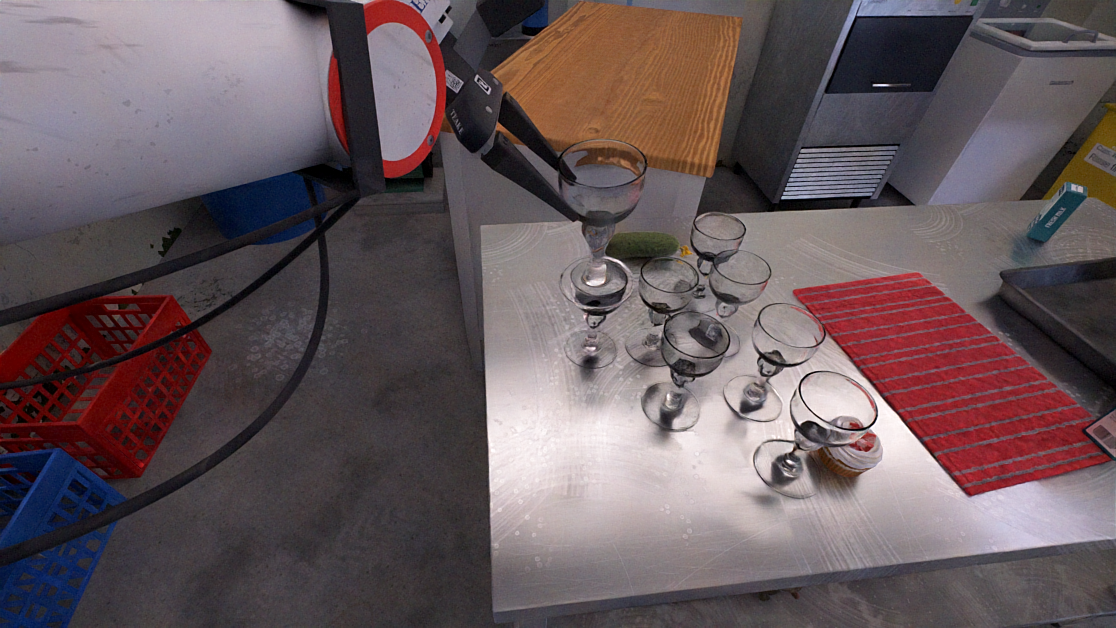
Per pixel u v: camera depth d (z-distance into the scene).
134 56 0.151
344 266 2.144
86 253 1.762
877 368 0.723
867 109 2.107
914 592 1.065
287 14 0.199
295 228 2.263
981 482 0.596
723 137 2.746
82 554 1.271
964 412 0.669
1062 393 0.696
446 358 1.778
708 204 2.575
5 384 0.267
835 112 2.101
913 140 2.519
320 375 1.711
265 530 1.327
